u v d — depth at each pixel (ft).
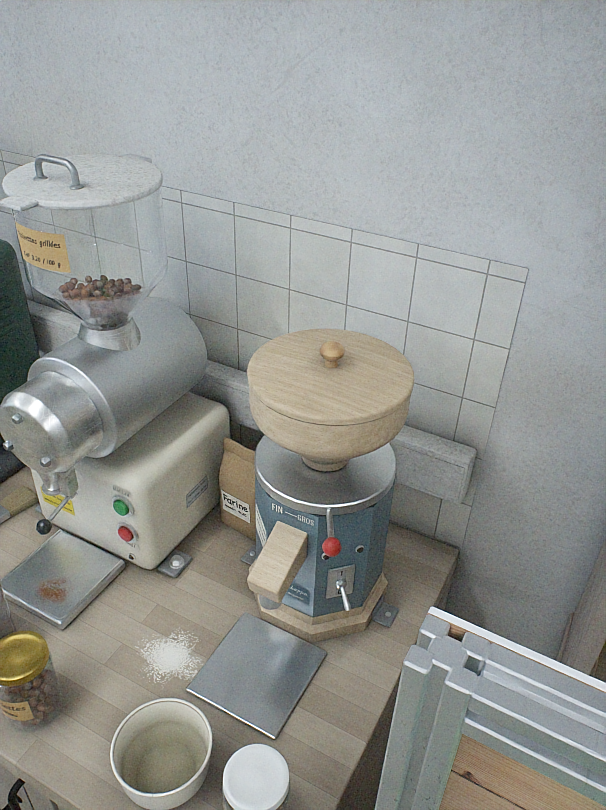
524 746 1.236
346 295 3.379
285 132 3.097
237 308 3.766
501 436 3.367
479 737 1.278
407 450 3.481
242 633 3.348
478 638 1.323
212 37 3.034
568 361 3.001
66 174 2.863
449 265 3.036
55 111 3.685
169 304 3.585
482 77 2.591
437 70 2.655
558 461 3.283
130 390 3.206
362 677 3.196
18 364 4.245
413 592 3.610
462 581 4.008
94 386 3.072
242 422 3.982
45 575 3.552
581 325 2.892
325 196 3.164
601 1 2.297
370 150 2.948
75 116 3.636
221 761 2.860
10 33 3.564
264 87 3.036
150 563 3.591
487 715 1.233
